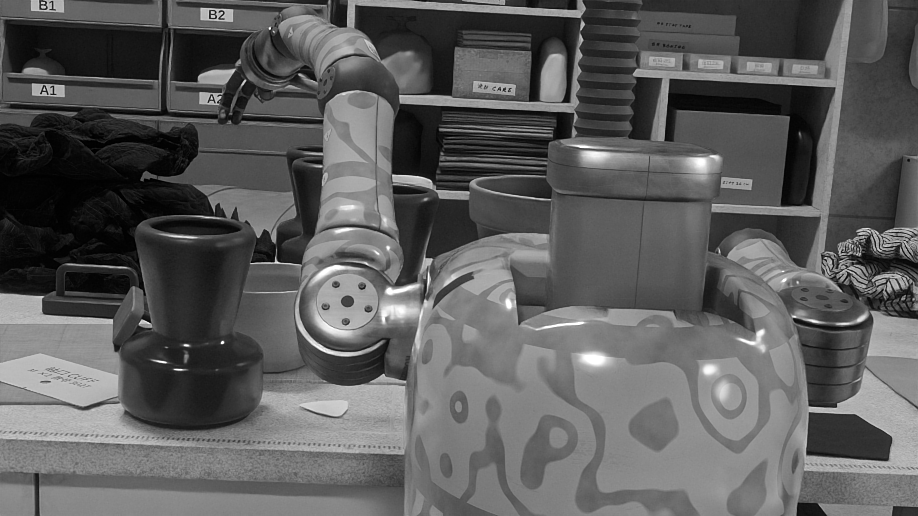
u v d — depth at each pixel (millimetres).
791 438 756
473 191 1557
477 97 3173
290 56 1253
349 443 1231
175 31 3103
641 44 3298
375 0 3068
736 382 722
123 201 1804
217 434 1235
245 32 3048
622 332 720
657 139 3161
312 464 1208
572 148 754
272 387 1398
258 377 1278
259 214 2500
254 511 1239
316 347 919
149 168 1827
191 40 3329
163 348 1240
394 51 3170
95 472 1202
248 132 3022
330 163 1016
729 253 1173
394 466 1211
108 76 3345
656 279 764
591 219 757
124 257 1770
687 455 707
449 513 770
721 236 3598
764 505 741
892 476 1231
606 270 762
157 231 1214
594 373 710
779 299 821
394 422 1301
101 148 1850
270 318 1392
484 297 774
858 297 1996
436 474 779
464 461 751
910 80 3552
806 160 3240
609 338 718
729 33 3306
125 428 1238
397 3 3071
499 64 3157
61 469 1200
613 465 705
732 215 3586
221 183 3045
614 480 706
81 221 1809
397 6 3073
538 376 719
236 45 3340
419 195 1545
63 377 1376
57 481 1226
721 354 723
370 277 939
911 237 2021
